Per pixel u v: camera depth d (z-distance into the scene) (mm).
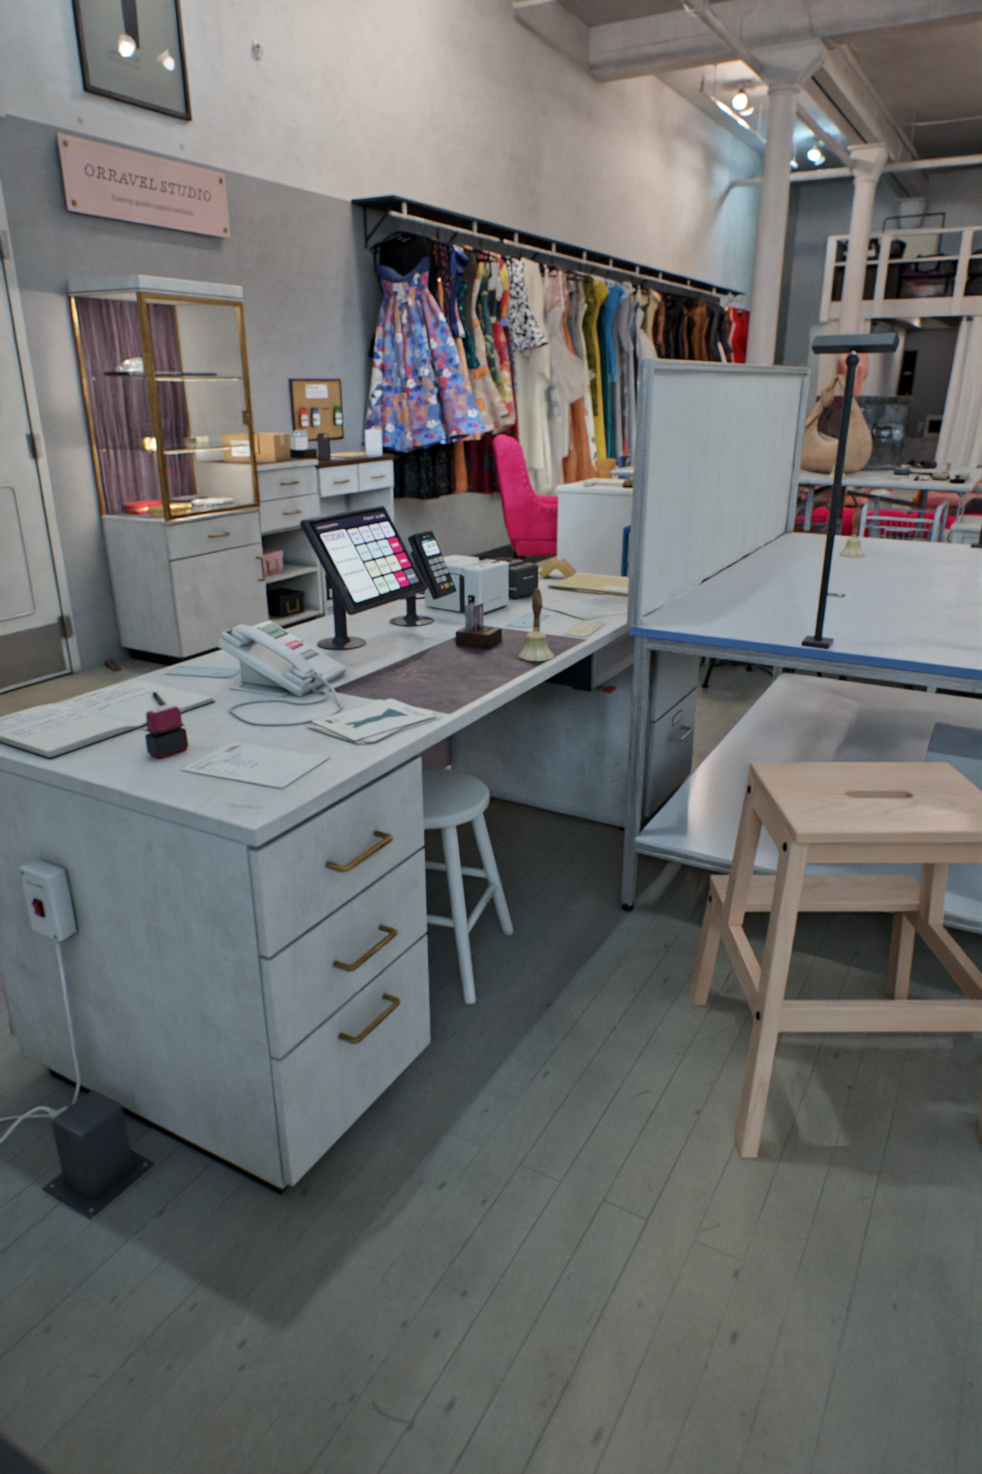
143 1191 1668
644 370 2065
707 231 11266
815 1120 1827
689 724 3211
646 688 2336
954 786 1747
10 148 3934
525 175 7489
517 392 6947
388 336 5948
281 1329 1425
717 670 4676
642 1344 1402
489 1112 1848
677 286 9914
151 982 1599
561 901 2598
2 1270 1520
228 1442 1273
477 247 7075
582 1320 1438
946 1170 1711
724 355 11014
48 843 1623
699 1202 1645
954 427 11829
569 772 3037
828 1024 1690
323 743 1663
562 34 7609
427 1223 1604
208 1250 1555
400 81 5994
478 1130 1803
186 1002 1565
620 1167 1718
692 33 7610
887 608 2447
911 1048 2024
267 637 1935
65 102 4106
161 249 4662
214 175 4826
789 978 2262
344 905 1577
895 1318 1441
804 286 14841
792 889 1618
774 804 1696
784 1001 1697
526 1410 1312
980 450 11740
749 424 2955
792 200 14189
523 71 7206
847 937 2428
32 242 4086
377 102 5841
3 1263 1532
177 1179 1693
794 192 14208
